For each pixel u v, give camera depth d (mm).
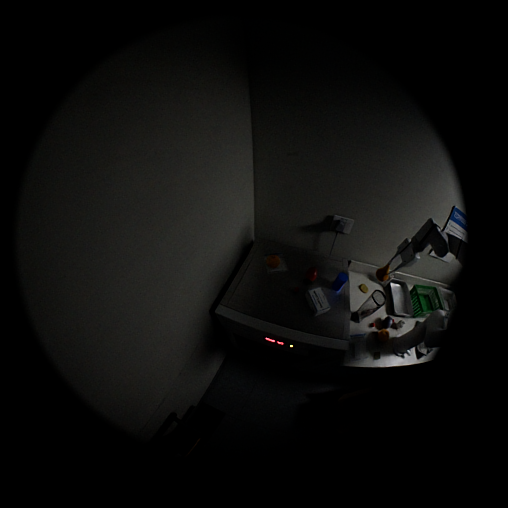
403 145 286
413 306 443
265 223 883
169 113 216
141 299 271
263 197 785
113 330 198
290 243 890
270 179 705
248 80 416
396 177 386
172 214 319
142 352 269
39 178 58
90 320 153
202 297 526
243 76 376
